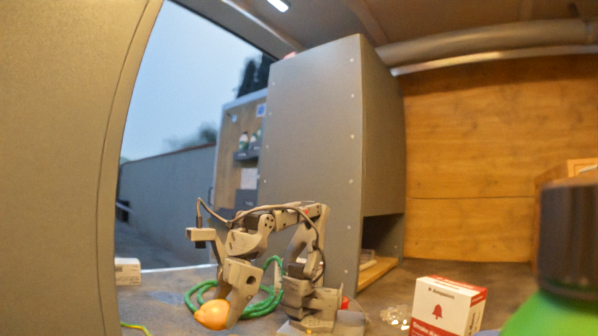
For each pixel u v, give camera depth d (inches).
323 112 28.98
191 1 30.80
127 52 7.97
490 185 36.05
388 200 31.62
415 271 33.24
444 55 33.00
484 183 36.76
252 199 57.06
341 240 25.04
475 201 37.52
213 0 31.16
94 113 7.01
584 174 7.37
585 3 16.90
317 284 23.33
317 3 34.72
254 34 40.49
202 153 141.39
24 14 4.03
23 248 4.42
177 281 23.69
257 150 55.97
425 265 36.33
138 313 14.64
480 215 36.53
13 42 3.94
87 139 6.81
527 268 26.15
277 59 48.76
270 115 34.47
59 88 5.79
